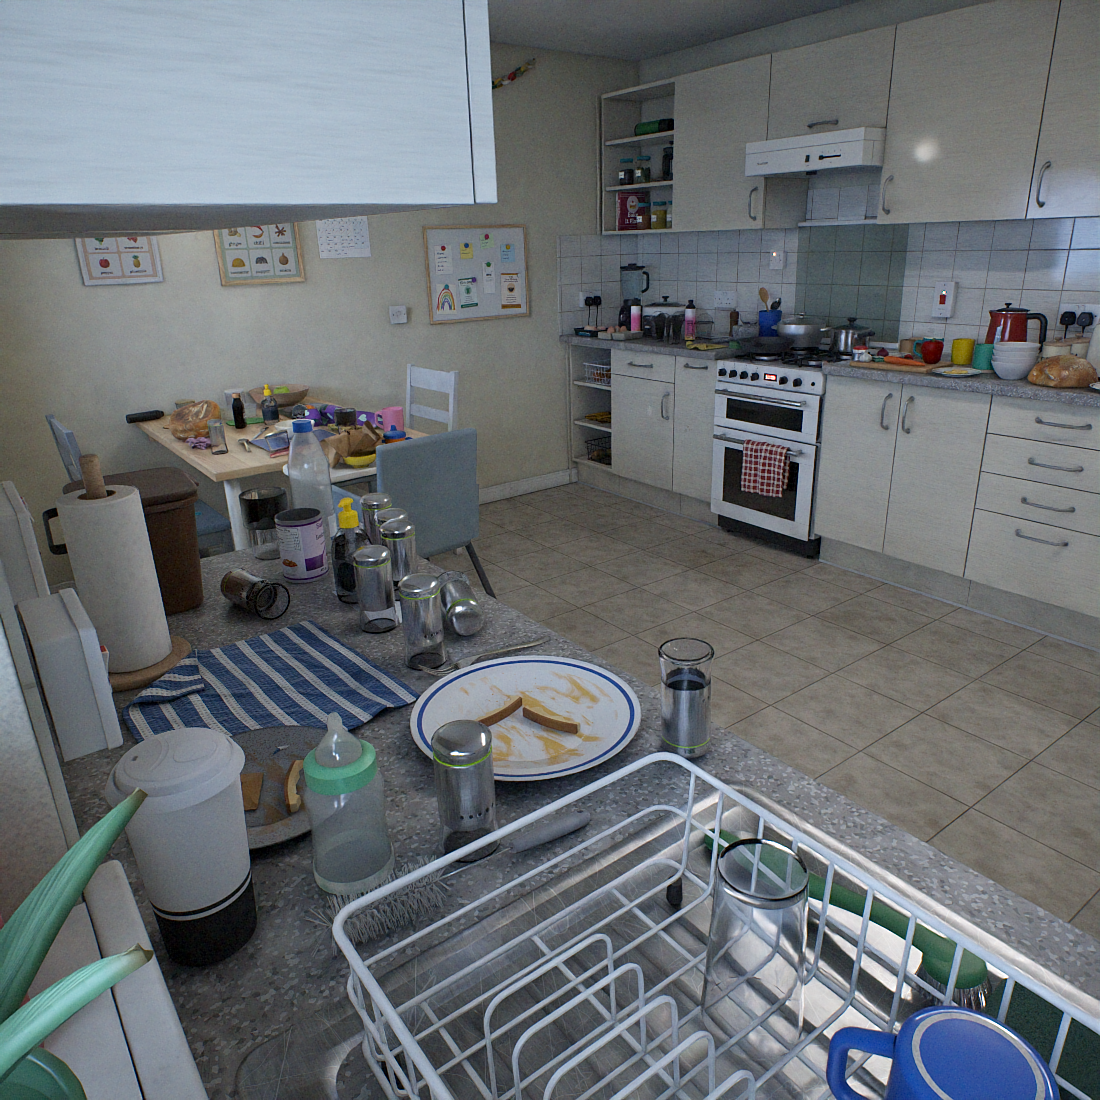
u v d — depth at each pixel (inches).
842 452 138.37
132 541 40.32
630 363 174.12
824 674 111.88
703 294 183.89
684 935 25.92
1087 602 112.80
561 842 29.86
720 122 154.29
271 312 150.36
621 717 36.23
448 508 99.64
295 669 42.43
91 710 20.37
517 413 188.87
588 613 132.33
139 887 28.36
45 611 20.97
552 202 179.60
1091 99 107.29
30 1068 10.94
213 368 146.94
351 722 37.35
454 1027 23.11
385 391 167.91
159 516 47.21
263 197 18.22
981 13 115.18
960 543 125.45
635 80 184.05
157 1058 15.34
